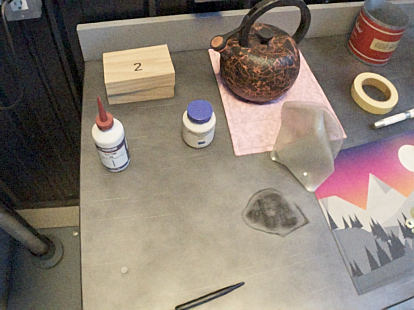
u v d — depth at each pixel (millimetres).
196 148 596
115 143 493
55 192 1216
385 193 517
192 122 562
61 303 971
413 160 567
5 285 1028
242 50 623
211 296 391
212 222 488
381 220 478
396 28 698
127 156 546
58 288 1011
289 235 469
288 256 443
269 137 614
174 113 658
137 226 477
